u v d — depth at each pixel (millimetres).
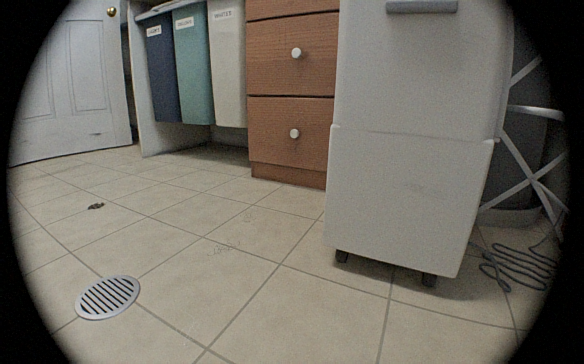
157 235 625
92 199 826
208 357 325
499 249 576
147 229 652
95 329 344
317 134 886
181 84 1181
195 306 413
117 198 842
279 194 914
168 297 428
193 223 693
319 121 869
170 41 1160
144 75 1308
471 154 346
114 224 667
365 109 398
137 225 669
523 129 631
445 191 378
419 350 335
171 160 1363
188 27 1061
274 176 1045
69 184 964
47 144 1351
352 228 469
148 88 1347
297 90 873
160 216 726
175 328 367
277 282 478
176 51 1134
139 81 1289
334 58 785
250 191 937
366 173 428
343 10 370
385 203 427
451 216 383
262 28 862
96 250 545
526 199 725
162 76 1224
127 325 362
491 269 504
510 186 689
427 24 323
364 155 420
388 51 357
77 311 368
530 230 660
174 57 1203
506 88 329
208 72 1138
